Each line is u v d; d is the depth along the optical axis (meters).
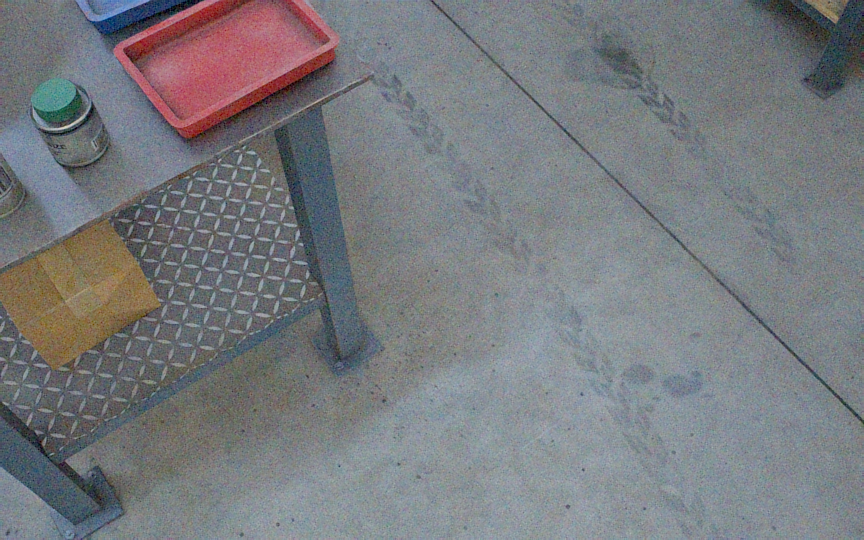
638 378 1.947
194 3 1.324
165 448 1.883
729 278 2.070
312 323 2.028
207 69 1.251
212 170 1.873
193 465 1.863
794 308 2.028
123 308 1.644
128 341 1.673
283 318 1.703
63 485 1.659
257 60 1.258
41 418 1.598
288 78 1.226
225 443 1.886
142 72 1.250
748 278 2.069
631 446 1.869
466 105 2.347
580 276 2.079
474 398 1.929
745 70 2.394
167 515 1.811
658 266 2.089
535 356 1.977
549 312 2.032
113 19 1.278
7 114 1.220
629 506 1.805
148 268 1.754
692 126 2.300
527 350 1.985
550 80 2.387
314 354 1.988
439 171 2.239
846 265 2.083
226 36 1.283
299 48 1.269
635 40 2.456
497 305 2.044
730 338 1.992
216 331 1.681
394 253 2.119
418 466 1.854
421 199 2.197
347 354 1.970
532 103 2.347
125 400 1.613
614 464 1.850
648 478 1.834
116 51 1.228
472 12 2.520
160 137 1.196
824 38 2.449
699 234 2.133
